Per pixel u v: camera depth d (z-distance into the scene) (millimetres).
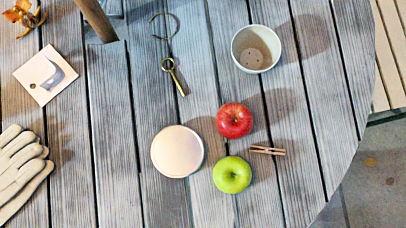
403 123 1486
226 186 666
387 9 1081
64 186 725
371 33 793
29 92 756
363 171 1448
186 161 708
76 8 797
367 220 1412
